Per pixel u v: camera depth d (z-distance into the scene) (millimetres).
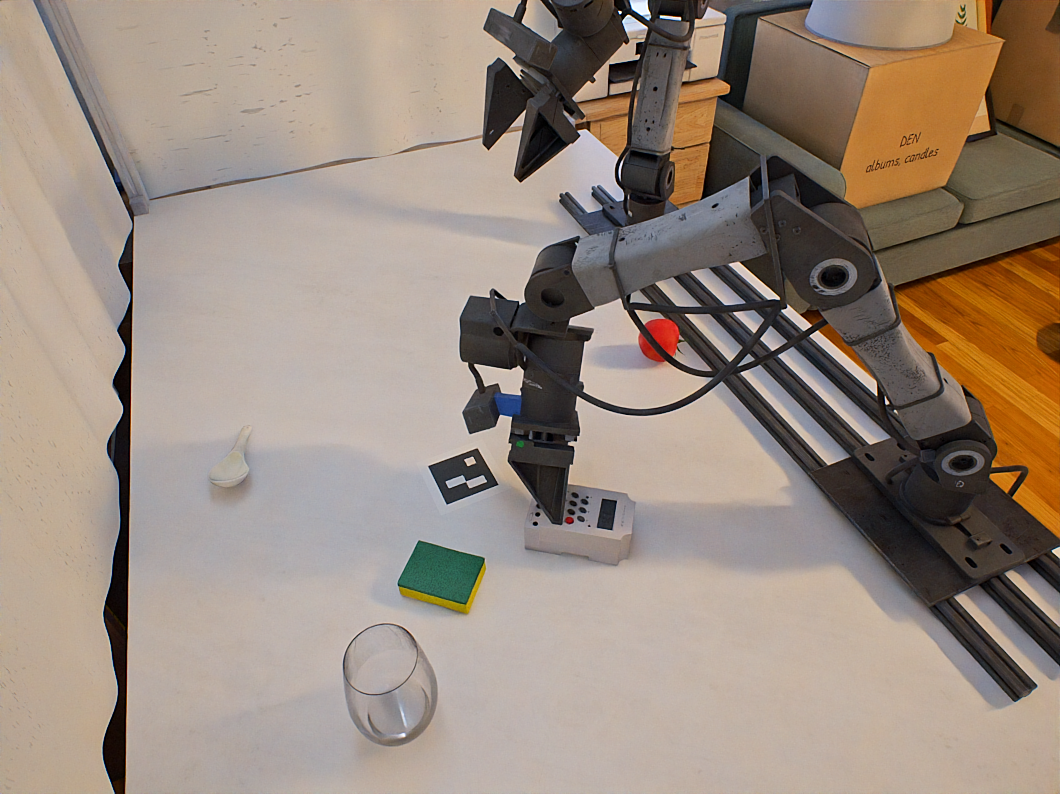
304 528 826
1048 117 2322
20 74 943
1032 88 2347
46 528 670
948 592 722
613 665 698
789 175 614
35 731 518
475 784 621
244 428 939
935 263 2241
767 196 562
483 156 1545
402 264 1235
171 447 924
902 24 1773
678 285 1174
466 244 1280
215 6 1268
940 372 681
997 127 2483
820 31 1892
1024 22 2320
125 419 1530
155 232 1330
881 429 926
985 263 2583
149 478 886
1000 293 2446
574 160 1523
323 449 917
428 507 845
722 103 2173
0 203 768
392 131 1533
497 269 1218
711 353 1013
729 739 645
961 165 2226
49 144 989
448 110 1559
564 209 1367
